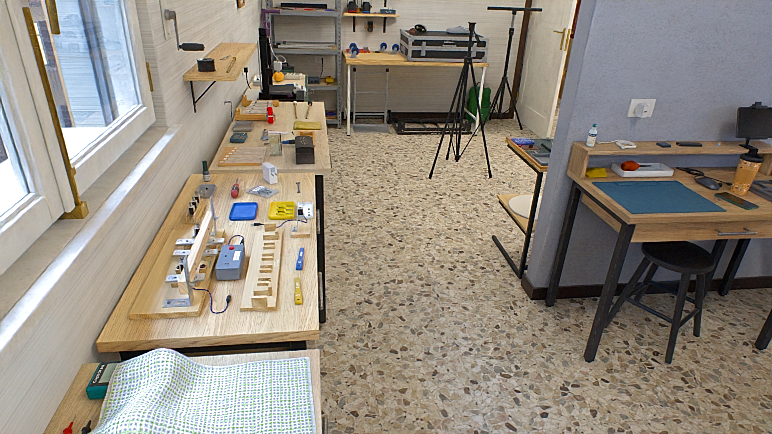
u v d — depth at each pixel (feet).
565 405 6.436
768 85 7.285
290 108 9.134
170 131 5.290
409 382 6.688
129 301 3.806
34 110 2.971
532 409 6.355
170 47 5.551
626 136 7.348
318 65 17.324
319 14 15.333
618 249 6.319
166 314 3.630
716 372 7.094
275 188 5.839
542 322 7.962
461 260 9.580
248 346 3.661
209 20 7.731
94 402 3.012
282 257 4.467
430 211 11.483
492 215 11.423
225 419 2.914
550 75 16.229
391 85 17.989
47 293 2.684
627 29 6.619
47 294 2.682
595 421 6.223
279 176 6.176
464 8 17.123
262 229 4.924
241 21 11.306
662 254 7.131
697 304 7.530
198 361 3.355
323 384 6.595
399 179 13.165
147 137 5.081
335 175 13.239
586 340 7.609
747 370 7.156
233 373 3.255
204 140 7.151
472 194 12.463
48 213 3.098
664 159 7.619
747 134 7.099
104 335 3.453
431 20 17.155
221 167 6.370
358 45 17.202
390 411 6.236
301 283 4.113
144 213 4.565
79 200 3.431
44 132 3.044
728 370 7.140
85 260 3.131
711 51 6.923
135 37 4.713
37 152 2.991
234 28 10.241
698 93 7.189
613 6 6.456
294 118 8.547
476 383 6.720
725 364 7.251
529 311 8.209
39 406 2.778
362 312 8.009
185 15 6.255
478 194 12.478
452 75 18.127
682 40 6.793
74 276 2.986
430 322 7.850
